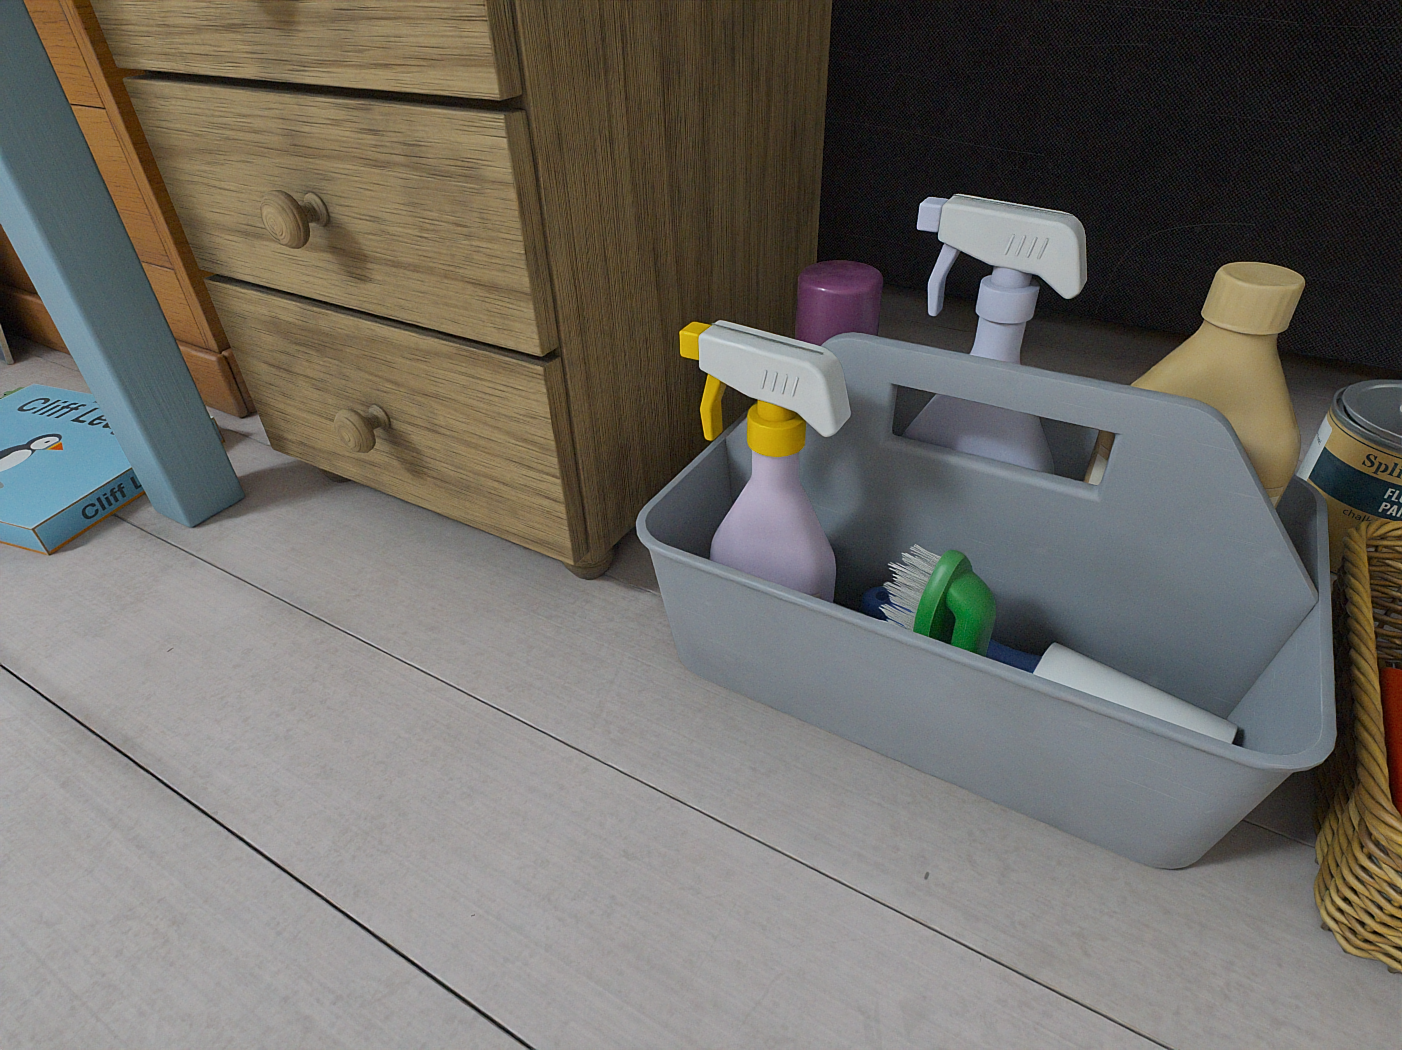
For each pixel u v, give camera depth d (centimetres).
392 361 55.0
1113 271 82.1
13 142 51.6
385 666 55.9
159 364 63.1
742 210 62.5
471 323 48.8
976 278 89.4
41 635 59.4
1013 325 47.7
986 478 47.2
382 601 61.2
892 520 52.3
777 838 44.6
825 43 66.6
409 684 54.5
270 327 60.5
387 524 69.1
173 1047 37.2
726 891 42.3
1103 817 41.7
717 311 63.8
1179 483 41.7
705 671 53.0
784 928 40.7
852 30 82.5
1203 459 40.4
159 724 52.4
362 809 46.9
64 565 65.9
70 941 41.2
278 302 58.2
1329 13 64.2
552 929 41.0
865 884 42.4
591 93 44.1
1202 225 76.2
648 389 58.1
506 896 42.4
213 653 57.4
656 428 60.7
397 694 53.8
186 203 57.4
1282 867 42.5
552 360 48.4
